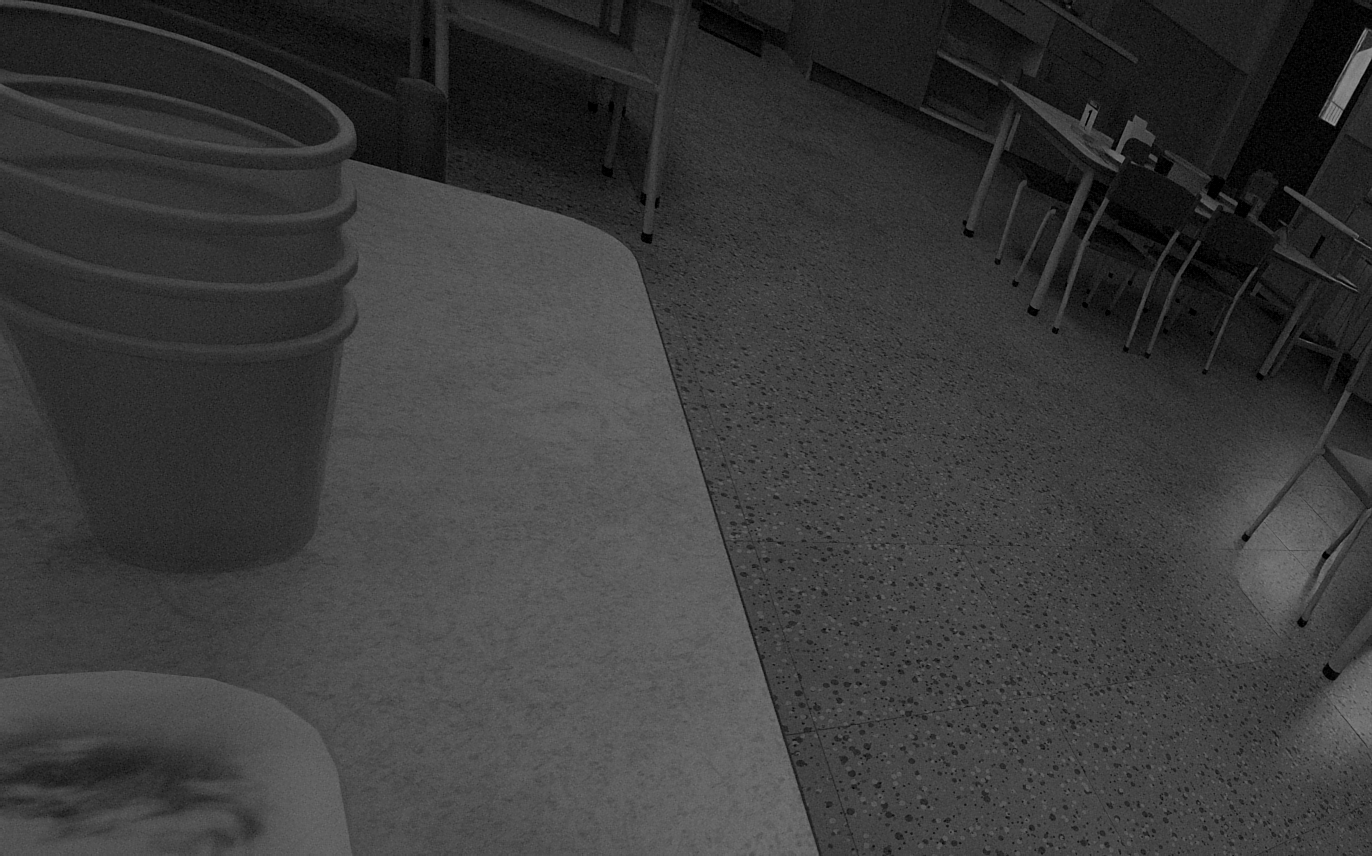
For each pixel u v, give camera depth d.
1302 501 2.864
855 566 1.381
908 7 3.942
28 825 0.155
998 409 2.156
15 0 0.202
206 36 0.439
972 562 1.564
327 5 1.962
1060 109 3.252
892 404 1.881
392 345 0.381
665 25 3.363
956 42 4.300
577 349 0.449
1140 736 1.422
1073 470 2.105
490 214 0.507
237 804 0.165
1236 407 3.358
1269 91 5.786
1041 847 1.129
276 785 0.167
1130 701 1.484
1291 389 4.144
